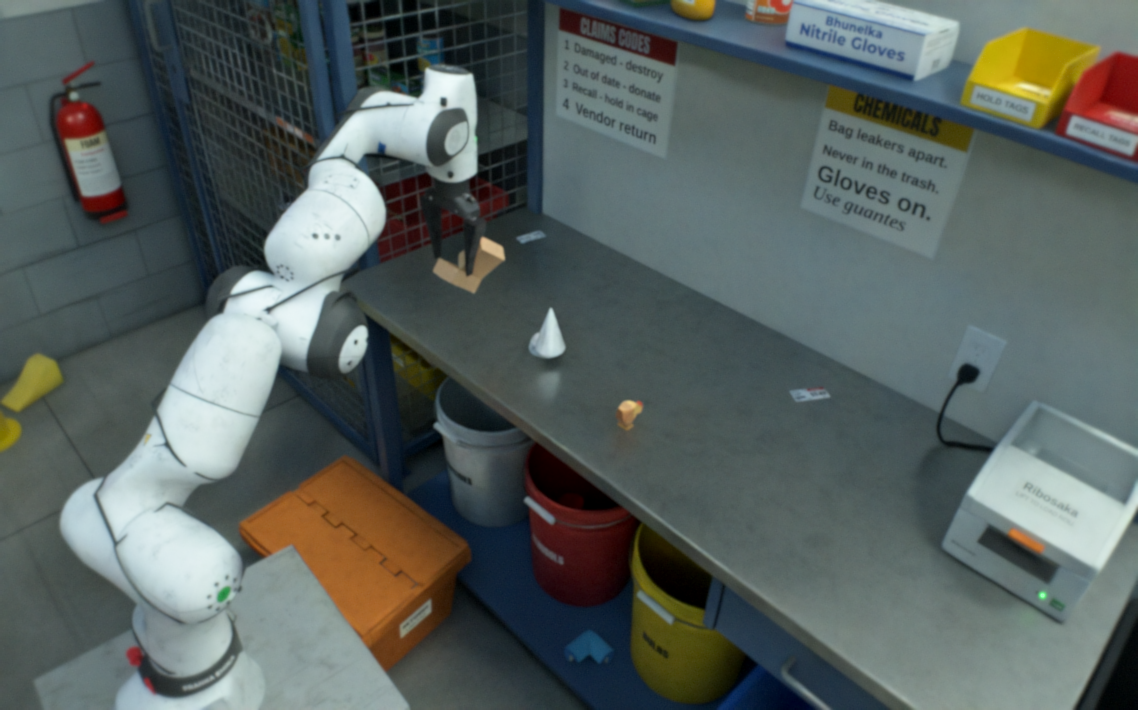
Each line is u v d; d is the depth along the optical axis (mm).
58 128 2511
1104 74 1008
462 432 1966
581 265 1879
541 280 1818
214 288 1036
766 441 1402
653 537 1809
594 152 1862
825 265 1530
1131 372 1198
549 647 1896
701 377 1544
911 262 1400
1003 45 1039
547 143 1969
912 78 1086
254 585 1306
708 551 1201
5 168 2539
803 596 1141
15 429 2629
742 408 1473
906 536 1238
